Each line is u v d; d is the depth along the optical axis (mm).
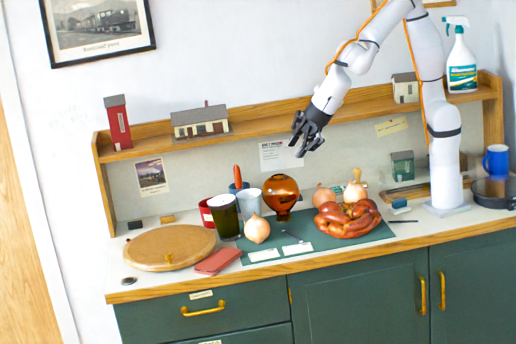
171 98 2451
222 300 2104
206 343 2143
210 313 2114
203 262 2112
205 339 2139
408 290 2185
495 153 2417
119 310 2070
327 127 2533
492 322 2276
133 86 2419
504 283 2234
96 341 2693
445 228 2143
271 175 2557
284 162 2549
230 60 2440
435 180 2217
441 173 2195
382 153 2592
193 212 2522
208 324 2124
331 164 2577
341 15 2445
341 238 2157
